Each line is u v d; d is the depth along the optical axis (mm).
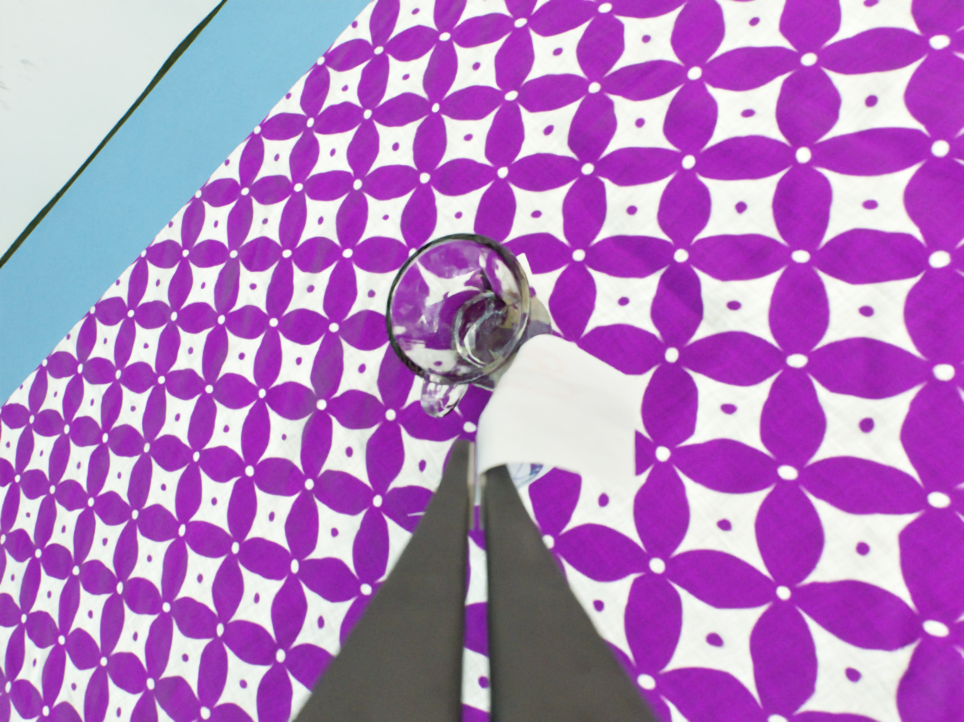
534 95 245
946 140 178
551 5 250
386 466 241
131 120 371
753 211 199
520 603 50
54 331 363
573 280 222
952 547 160
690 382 197
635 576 193
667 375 200
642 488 197
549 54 245
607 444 87
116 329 336
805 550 174
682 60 220
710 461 190
